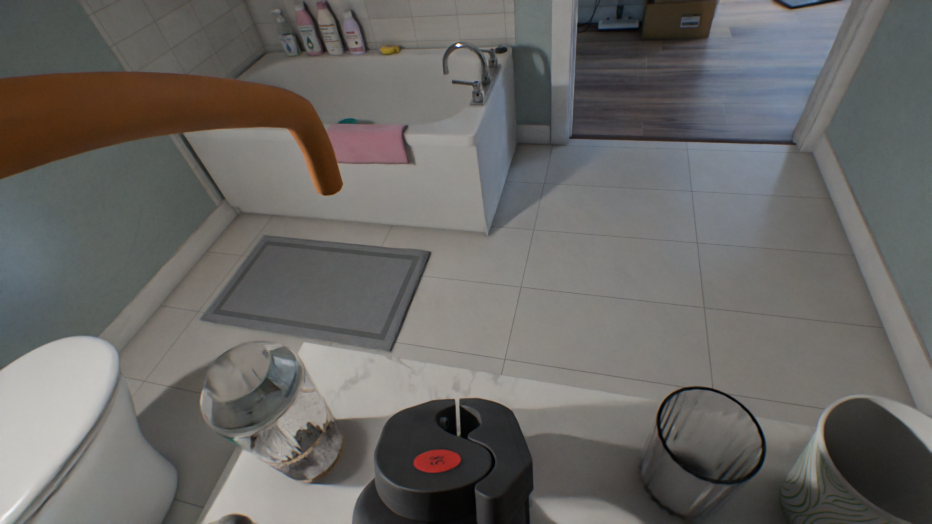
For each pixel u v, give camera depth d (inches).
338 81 85.88
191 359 63.52
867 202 60.33
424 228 75.87
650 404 16.64
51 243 56.66
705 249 65.19
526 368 56.03
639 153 82.23
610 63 106.83
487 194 69.27
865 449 12.78
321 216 80.50
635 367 54.30
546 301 62.53
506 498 6.04
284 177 73.88
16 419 38.61
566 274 65.32
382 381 18.68
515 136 86.82
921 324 48.47
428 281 67.77
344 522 15.25
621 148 83.93
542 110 83.60
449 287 66.45
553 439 16.23
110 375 40.91
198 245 77.27
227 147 72.09
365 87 85.36
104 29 59.80
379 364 19.25
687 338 56.02
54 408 38.90
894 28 58.35
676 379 52.65
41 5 53.28
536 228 72.49
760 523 13.76
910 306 50.38
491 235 72.71
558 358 56.40
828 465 10.78
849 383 49.84
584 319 59.78
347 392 18.55
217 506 16.13
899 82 56.25
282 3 80.64
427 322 62.68
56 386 40.44
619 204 73.82
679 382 52.36
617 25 117.48
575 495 14.92
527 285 64.86
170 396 59.83
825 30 104.45
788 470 14.62
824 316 55.68
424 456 7.07
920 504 11.54
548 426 16.56
